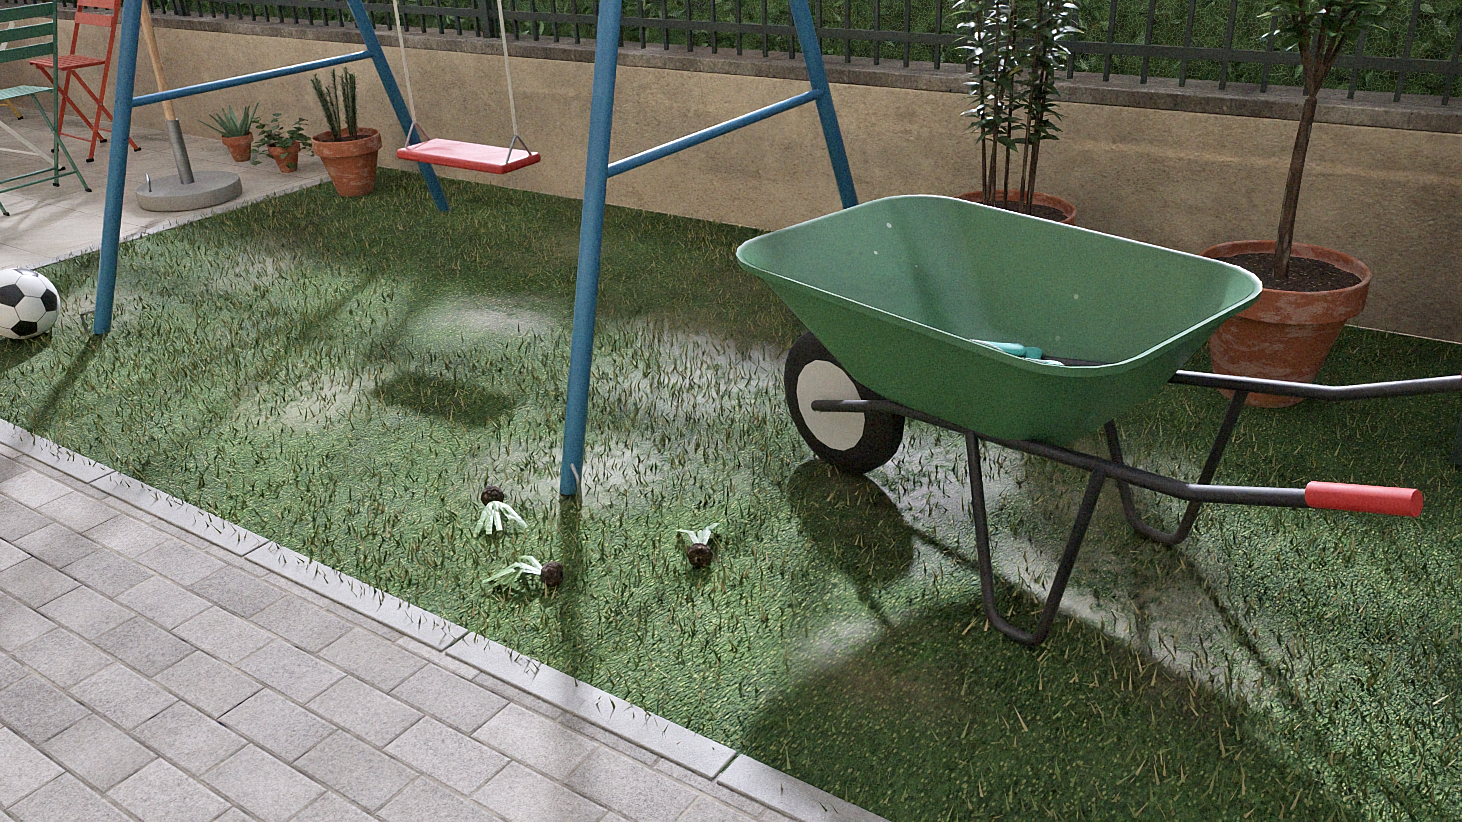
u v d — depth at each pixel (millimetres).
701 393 3008
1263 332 2667
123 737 1914
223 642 2135
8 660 2114
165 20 5862
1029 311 2348
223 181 4940
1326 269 2786
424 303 3697
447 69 4850
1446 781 1705
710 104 4159
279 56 5453
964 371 1895
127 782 1819
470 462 2722
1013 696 1911
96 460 2813
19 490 2694
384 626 2158
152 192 4824
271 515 2541
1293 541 2282
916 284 2443
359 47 5109
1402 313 3135
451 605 2203
